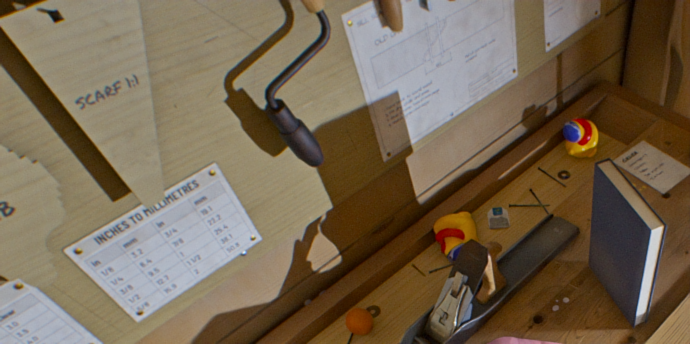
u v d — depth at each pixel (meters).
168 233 0.800
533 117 1.352
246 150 0.826
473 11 1.015
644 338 1.033
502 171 1.280
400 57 0.947
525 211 1.264
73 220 0.702
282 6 0.760
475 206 1.258
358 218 1.091
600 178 0.926
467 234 1.164
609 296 1.085
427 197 1.212
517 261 1.127
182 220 0.806
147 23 0.655
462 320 0.994
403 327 1.094
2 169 0.596
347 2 0.827
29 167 0.613
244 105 0.790
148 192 0.717
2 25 0.541
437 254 1.196
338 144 0.943
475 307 1.065
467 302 0.982
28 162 0.610
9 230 0.628
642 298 0.983
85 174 0.686
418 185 1.171
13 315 0.705
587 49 1.376
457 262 0.988
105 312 0.792
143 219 0.764
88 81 0.613
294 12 0.776
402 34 0.926
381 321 1.102
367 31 0.875
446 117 1.102
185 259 0.840
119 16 0.605
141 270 0.798
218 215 0.844
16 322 0.711
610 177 0.908
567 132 1.282
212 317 0.955
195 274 0.865
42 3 0.555
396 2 0.854
